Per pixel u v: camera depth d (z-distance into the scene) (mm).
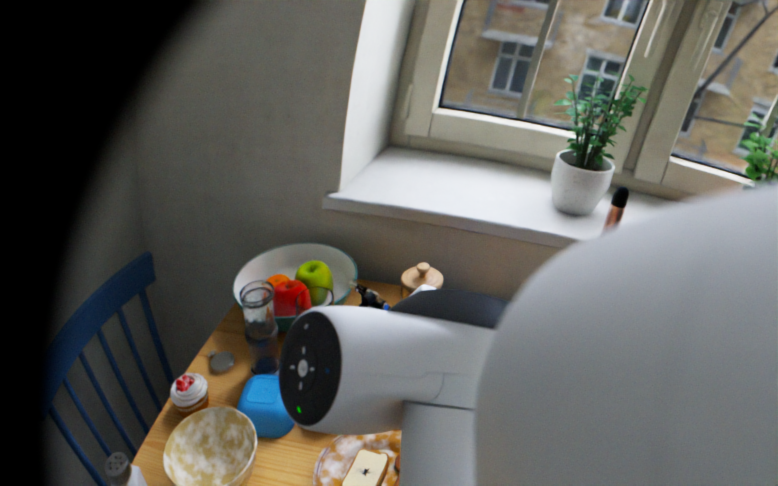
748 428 71
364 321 306
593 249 126
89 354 672
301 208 874
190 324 974
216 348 721
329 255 901
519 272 1064
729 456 73
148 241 803
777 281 75
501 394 132
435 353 314
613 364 92
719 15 967
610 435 91
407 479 329
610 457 91
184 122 669
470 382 320
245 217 850
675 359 82
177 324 963
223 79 646
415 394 314
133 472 462
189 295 925
